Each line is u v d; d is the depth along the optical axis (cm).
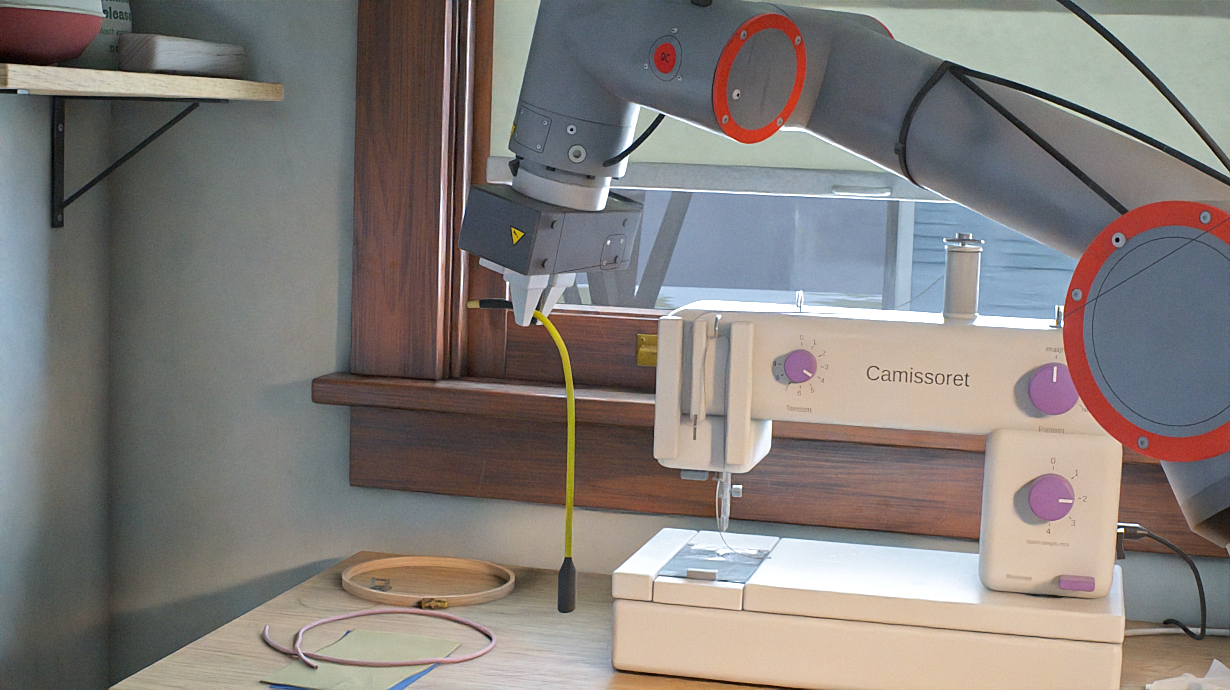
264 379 193.0
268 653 150.0
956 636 140.3
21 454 181.5
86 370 193.0
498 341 189.3
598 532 185.4
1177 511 169.2
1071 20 170.2
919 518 175.4
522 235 117.8
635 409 176.8
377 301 187.0
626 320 185.7
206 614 197.5
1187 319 81.3
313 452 192.4
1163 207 81.8
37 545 185.3
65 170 186.5
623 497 182.6
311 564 193.7
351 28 186.9
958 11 172.8
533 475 184.7
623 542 184.9
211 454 195.4
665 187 180.7
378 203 185.9
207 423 195.2
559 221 118.8
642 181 181.1
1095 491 139.9
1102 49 169.8
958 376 142.2
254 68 189.9
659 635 146.1
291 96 189.2
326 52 187.8
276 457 193.6
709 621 145.0
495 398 180.2
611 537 185.2
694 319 146.3
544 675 147.0
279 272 191.4
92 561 196.2
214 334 194.0
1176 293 81.6
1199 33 167.4
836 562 152.2
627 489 182.4
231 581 196.3
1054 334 140.9
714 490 180.2
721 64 107.7
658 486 181.5
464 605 167.8
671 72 110.6
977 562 153.6
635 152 181.9
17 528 181.4
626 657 147.0
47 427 186.0
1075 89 170.8
